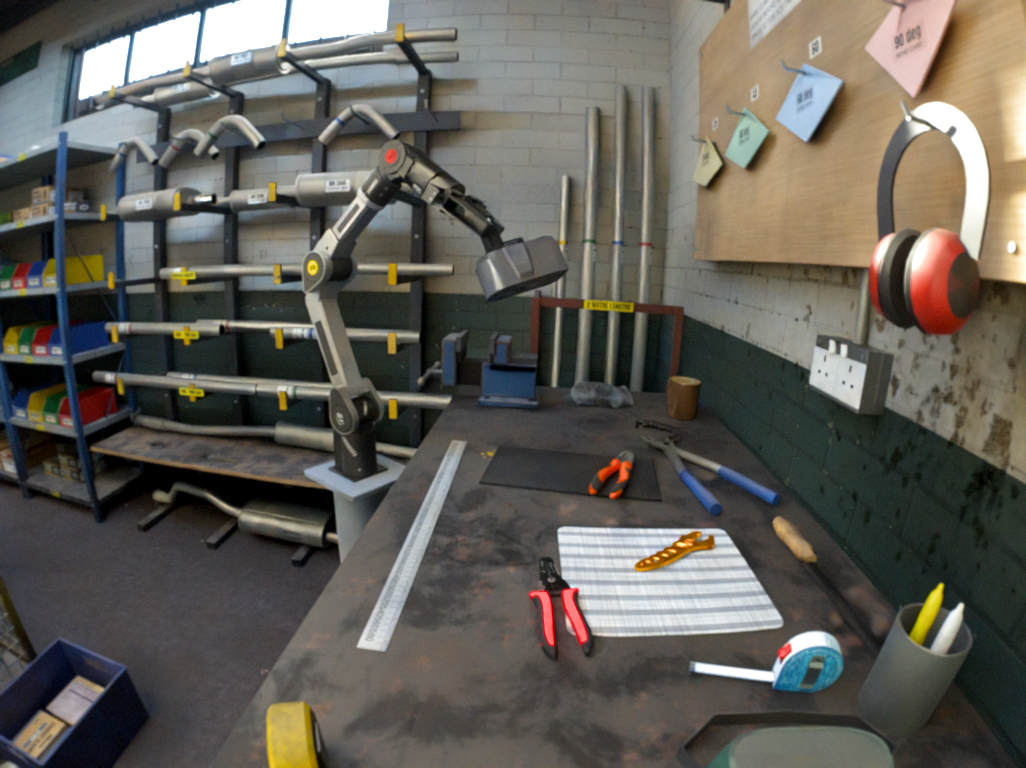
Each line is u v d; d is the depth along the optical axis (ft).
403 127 6.038
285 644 4.928
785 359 2.911
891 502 1.738
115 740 2.939
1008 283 1.020
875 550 1.797
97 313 7.339
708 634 1.556
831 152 1.930
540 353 6.835
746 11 2.679
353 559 1.963
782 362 2.953
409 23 5.877
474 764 1.065
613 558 2.043
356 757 1.051
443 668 1.411
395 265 5.473
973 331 1.303
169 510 7.287
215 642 4.740
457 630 1.592
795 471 2.674
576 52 5.817
